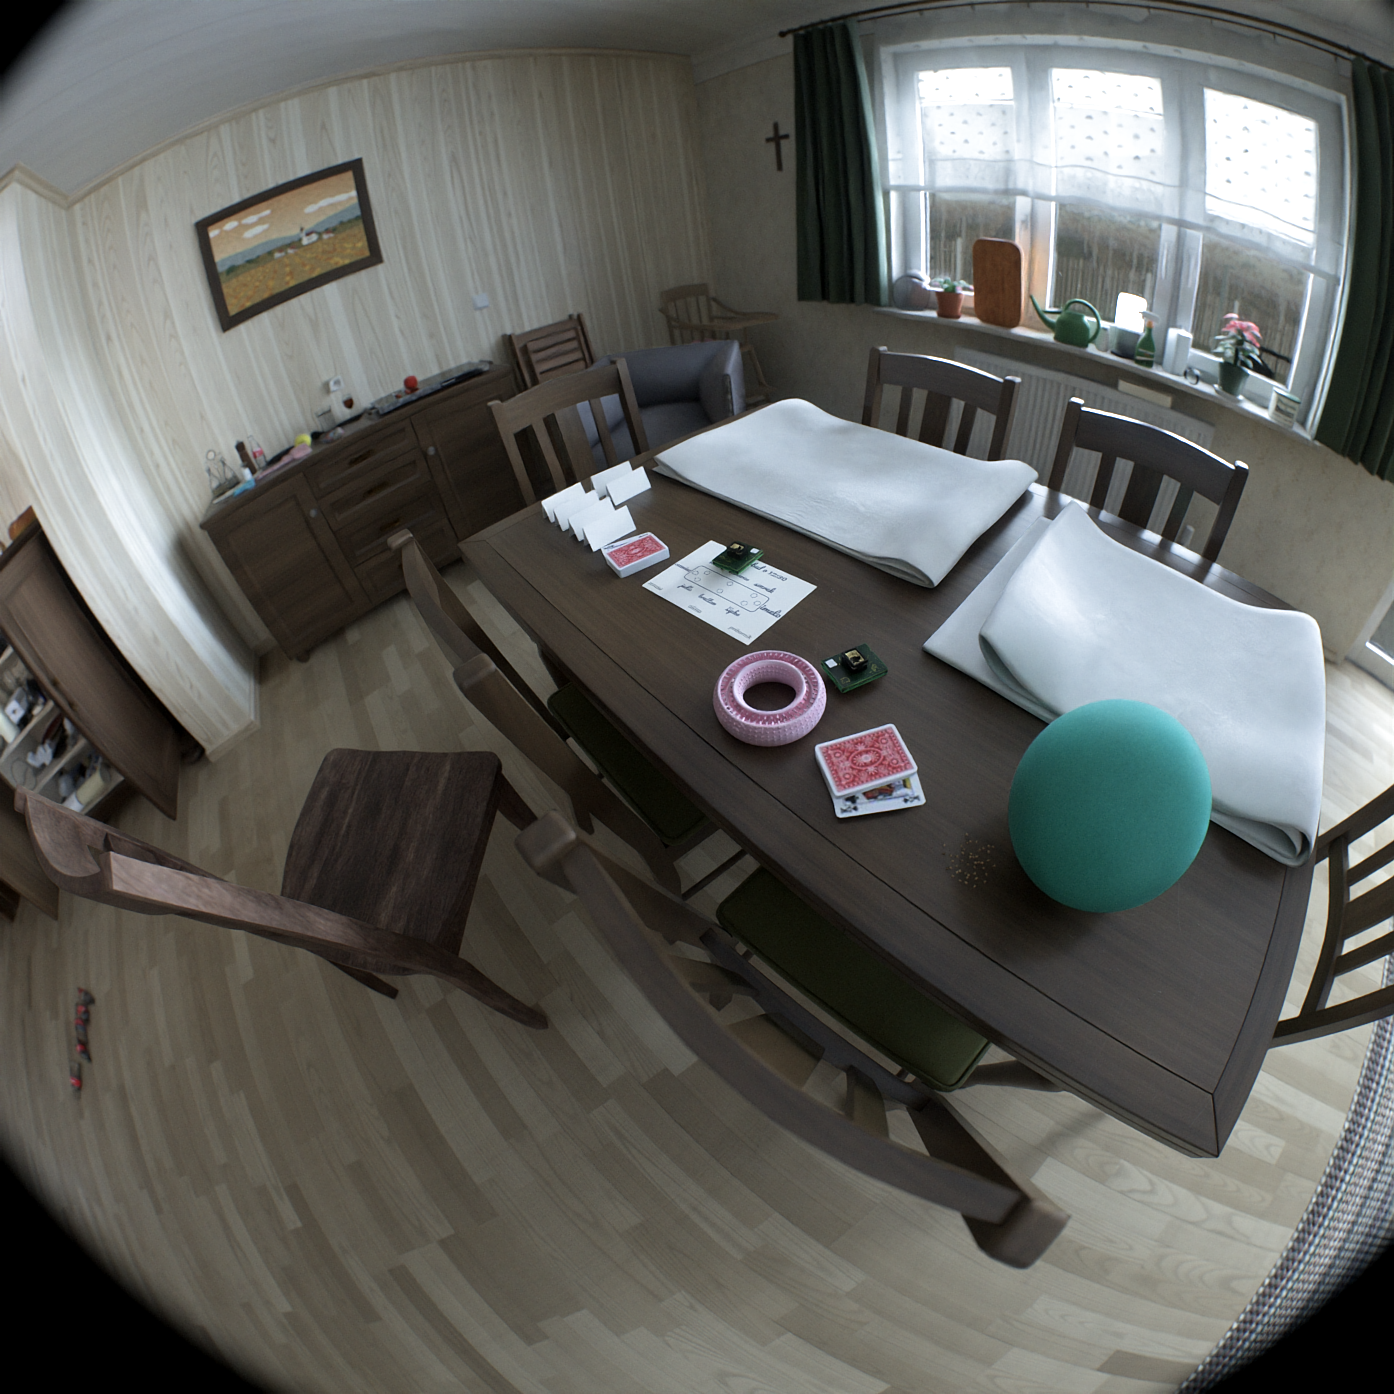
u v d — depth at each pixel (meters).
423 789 0.875
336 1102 0.632
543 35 1.271
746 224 2.508
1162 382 1.480
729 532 0.863
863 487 0.914
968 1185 0.128
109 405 0.940
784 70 1.667
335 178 1.247
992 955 0.343
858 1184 0.572
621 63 1.703
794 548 0.810
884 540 0.776
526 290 2.202
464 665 0.427
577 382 1.268
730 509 0.922
